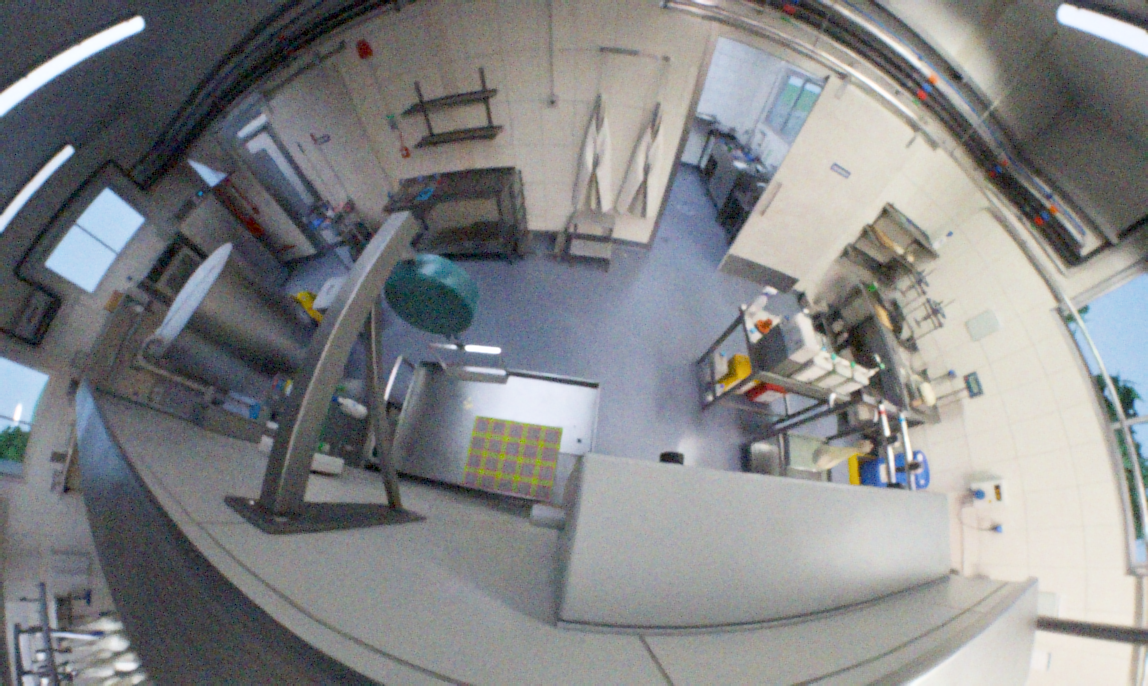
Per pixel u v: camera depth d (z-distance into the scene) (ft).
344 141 4.633
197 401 1.613
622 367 7.258
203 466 0.576
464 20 2.166
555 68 3.343
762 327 4.604
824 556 0.394
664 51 2.529
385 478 1.031
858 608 0.341
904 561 0.350
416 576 0.500
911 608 0.250
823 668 0.198
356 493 1.375
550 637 0.363
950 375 2.995
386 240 0.711
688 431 6.680
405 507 1.411
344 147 4.830
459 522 1.374
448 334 1.367
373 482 2.342
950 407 3.072
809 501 0.434
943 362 3.247
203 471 0.530
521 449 4.053
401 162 5.865
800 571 0.392
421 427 4.183
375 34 2.042
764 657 0.269
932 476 3.529
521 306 7.976
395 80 3.322
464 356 7.519
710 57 2.336
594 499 0.462
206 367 3.192
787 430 4.670
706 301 7.958
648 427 6.749
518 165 6.166
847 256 5.274
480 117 4.666
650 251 8.648
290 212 7.001
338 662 0.166
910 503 0.395
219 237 5.315
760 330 4.625
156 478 0.288
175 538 0.172
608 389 7.080
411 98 3.903
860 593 0.351
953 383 2.953
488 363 7.418
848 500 0.424
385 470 1.013
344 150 4.931
